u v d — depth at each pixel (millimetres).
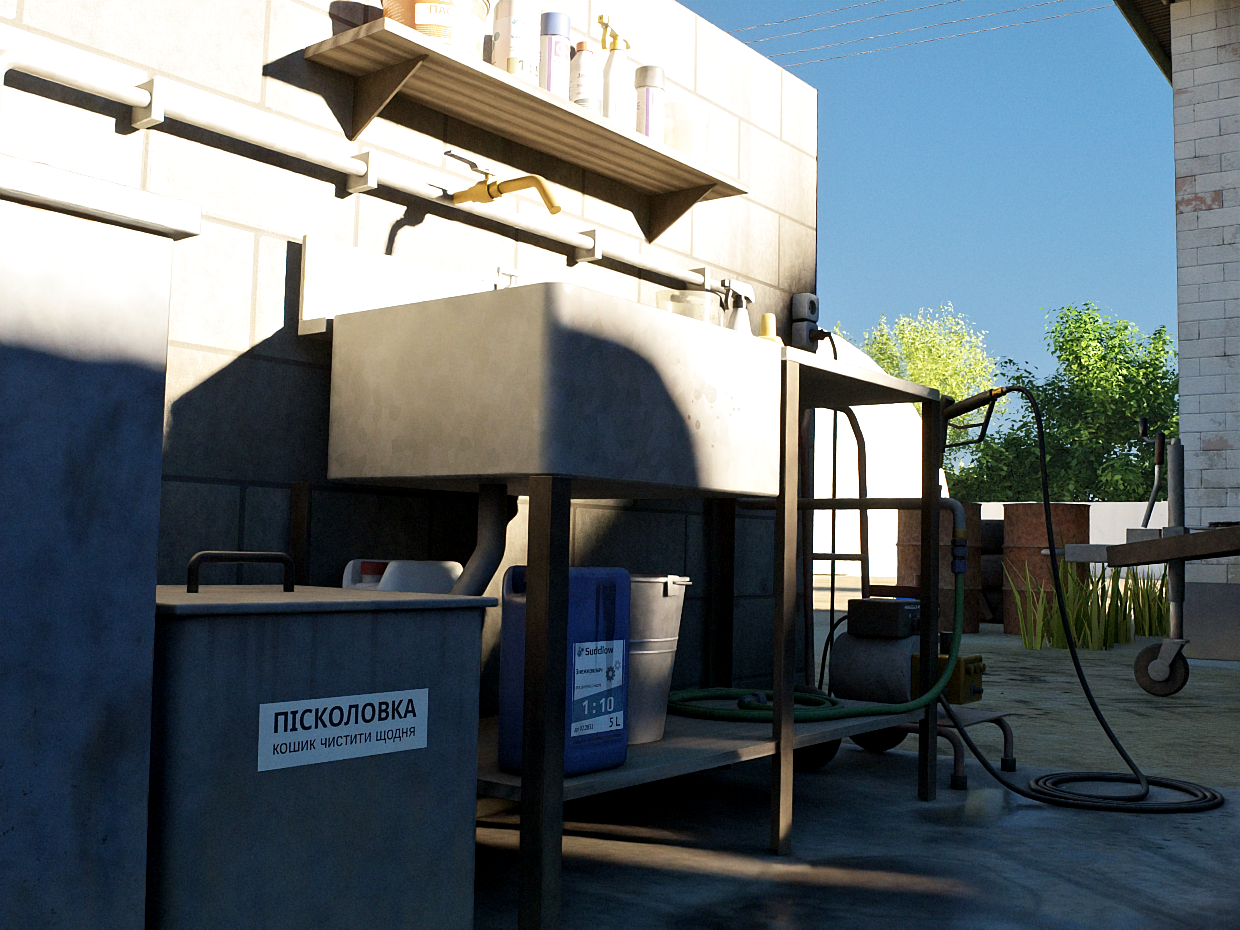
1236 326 6357
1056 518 8034
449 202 2192
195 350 1835
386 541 2123
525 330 1650
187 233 1133
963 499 44393
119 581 1087
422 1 2006
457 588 1793
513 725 1699
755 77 3132
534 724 1594
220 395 1867
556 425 1622
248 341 1910
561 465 1622
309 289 1963
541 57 2303
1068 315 40823
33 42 1639
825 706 2407
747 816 2341
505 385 1666
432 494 2215
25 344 1023
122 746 1084
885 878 1903
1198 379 6459
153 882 1201
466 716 1512
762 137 3150
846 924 1660
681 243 2849
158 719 1212
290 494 1965
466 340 1718
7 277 1012
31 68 1585
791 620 2083
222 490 1866
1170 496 4560
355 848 1369
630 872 1912
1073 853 2078
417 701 1448
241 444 1896
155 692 1218
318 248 1978
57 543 1042
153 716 1218
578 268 2552
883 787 2660
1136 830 2258
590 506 2570
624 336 1733
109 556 1080
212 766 1227
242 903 1250
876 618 2891
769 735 2120
